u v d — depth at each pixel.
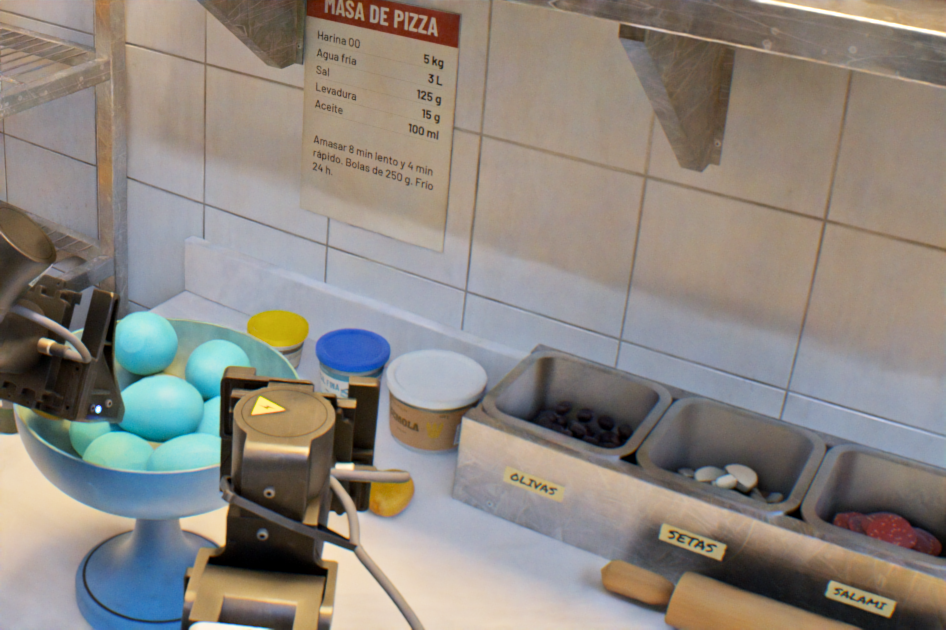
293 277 1.599
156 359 1.110
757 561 1.020
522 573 1.128
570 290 1.347
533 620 1.060
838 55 0.824
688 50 1.065
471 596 1.102
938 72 0.774
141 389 1.043
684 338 1.258
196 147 1.693
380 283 1.528
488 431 1.207
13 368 0.895
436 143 1.430
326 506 0.716
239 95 1.623
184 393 1.039
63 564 1.172
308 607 0.604
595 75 1.280
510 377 1.284
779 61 1.137
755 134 1.167
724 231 1.207
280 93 1.577
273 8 1.491
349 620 1.081
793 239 1.156
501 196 1.387
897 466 1.059
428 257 1.472
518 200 1.373
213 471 0.947
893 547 0.941
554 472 1.161
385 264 1.519
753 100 1.163
